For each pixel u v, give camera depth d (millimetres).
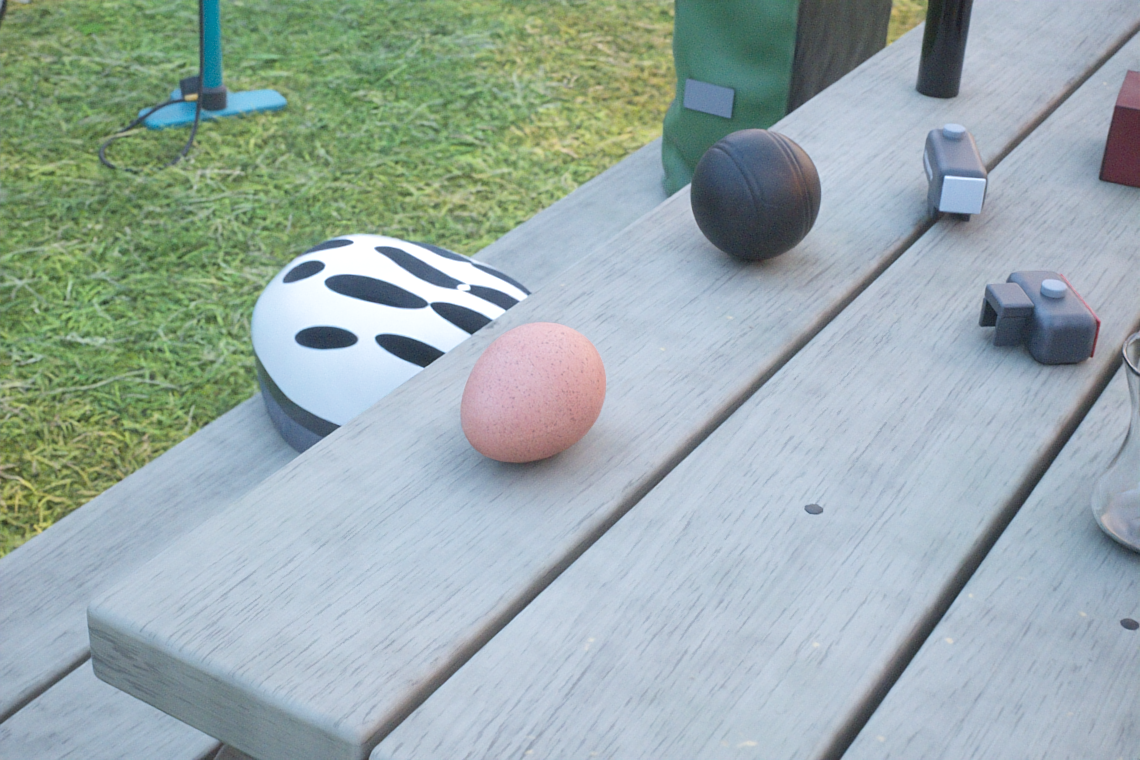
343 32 3434
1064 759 668
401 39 3427
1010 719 686
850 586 756
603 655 709
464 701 681
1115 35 1392
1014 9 1432
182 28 3394
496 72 3296
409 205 2789
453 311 1339
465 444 836
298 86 3163
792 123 1195
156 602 723
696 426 862
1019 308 924
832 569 765
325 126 3044
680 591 747
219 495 1316
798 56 1666
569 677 696
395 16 3536
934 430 867
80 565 1235
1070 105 1253
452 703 680
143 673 717
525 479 813
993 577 765
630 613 733
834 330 949
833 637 725
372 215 2753
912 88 1264
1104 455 855
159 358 2344
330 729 668
